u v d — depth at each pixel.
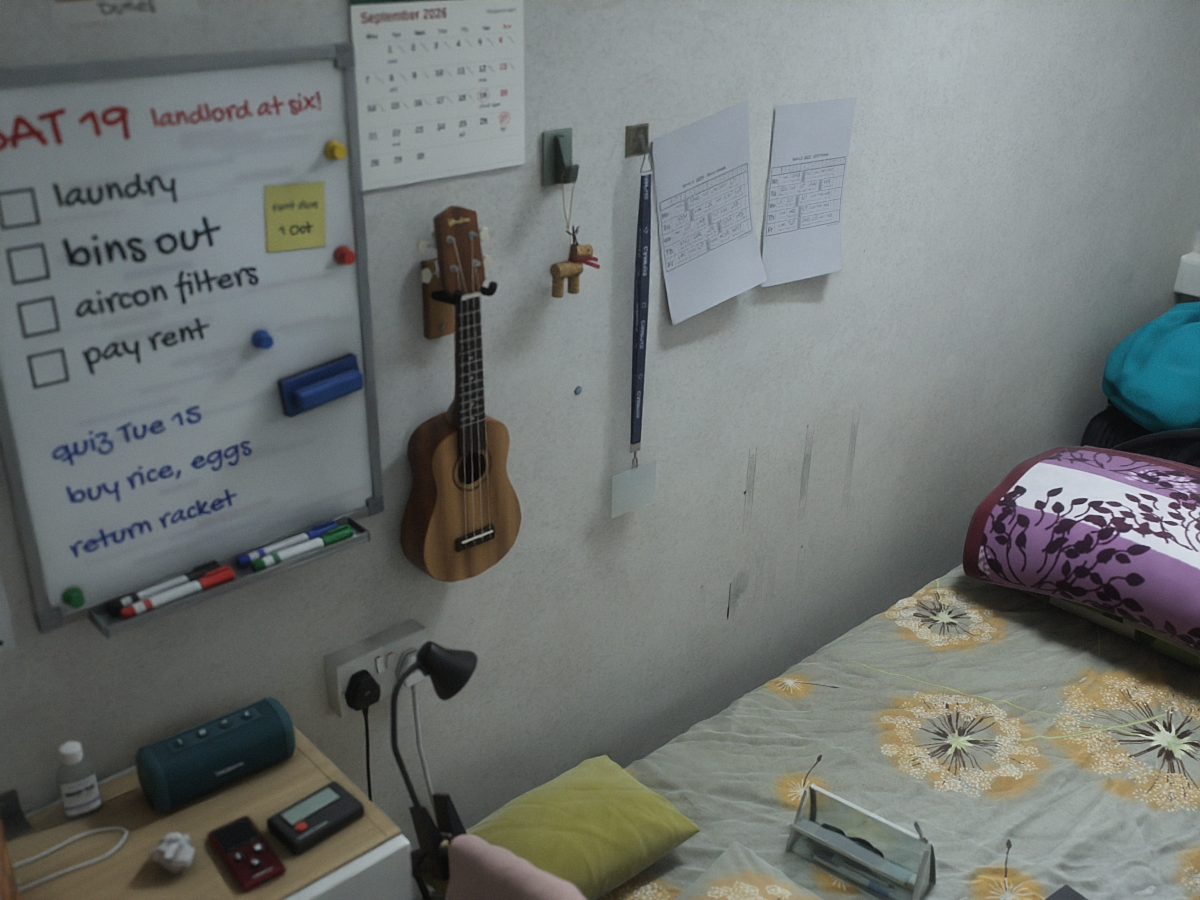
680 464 2.025
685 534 2.102
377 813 1.404
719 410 2.048
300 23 1.303
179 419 1.354
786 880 1.672
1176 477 2.371
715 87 1.775
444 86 1.450
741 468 2.150
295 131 1.332
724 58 1.767
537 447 1.776
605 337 1.796
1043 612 2.402
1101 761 1.994
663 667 2.195
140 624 1.349
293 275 1.391
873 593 2.656
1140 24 2.607
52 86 1.146
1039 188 2.547
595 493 1.901
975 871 1.762
